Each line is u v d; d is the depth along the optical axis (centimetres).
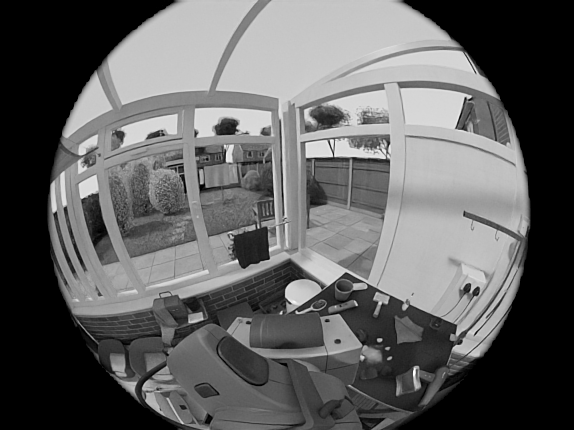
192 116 76.5
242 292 127.9
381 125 64.6
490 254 20.3
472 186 30.8
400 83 43.9
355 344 8.4
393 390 15.2
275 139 123.5
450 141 35.7
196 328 99.5
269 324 10.9
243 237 106.6
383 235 80.7
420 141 50.3
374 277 89.7
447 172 42.4
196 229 101.1
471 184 31.2
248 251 112.3
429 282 56.3
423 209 58.3
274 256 153.5
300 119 115.1
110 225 52.4
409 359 26.6
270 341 9.5
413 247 65.9
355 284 81.4
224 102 86.0
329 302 73.0
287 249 170.6
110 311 38.0
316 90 89.2
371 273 91.5
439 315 39.2
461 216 39.0
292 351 8.7
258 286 139.0
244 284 127.3
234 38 31.4
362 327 53.5
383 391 17.2
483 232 26.3
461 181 36.3
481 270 24.5
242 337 10.6
